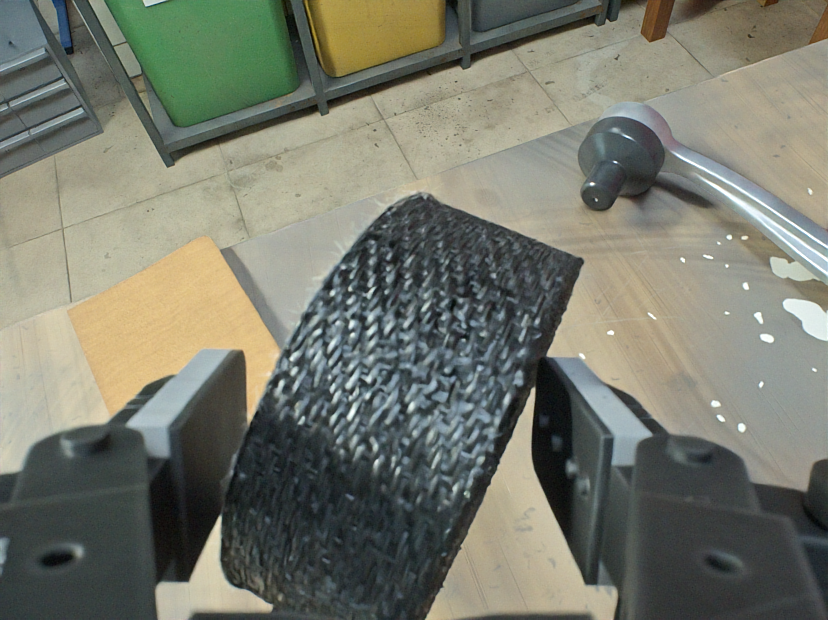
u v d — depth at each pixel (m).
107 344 0.287
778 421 0.251
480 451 0.090
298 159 1.550
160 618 0.230
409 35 1.565
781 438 0.248
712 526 0.050
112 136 1.644
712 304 0.281
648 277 0.291
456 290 0.101
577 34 1.724
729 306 0.280
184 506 0.082
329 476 0.095
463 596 0.227
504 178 0.328
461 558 0.234
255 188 1.511
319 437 0.094
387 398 0.094
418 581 0.092
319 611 0.103
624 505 0.078
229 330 0.285
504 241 0.115
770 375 0.262
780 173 0.317
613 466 0.082
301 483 0.095
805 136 0.329
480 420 0.091
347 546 0.094
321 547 0.096
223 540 0.105
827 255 0.265
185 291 0.299
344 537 0.094
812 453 0.244
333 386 0.095
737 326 0.275
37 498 0.060
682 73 1.616
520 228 0.310
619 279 0.291
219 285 0.298
